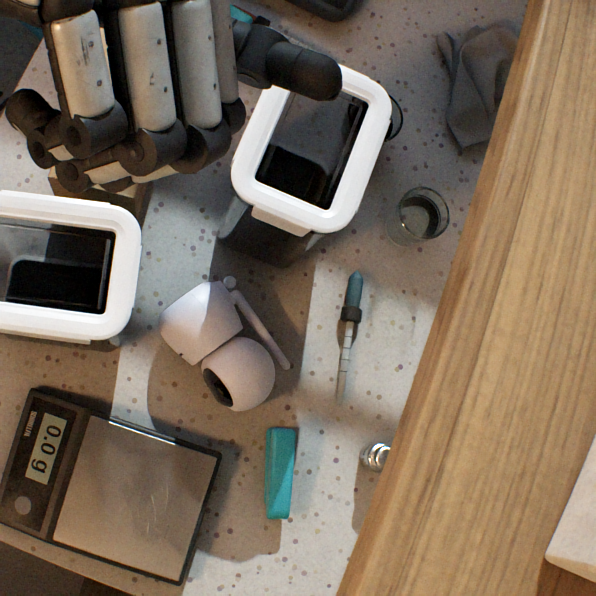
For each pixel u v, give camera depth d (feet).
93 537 2.424
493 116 3.049
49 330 1.976
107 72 0.965
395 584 0.858
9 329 1.960
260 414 2.701
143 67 0.987
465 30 3.092
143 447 2.500
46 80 2.740
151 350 2.667
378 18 3.024
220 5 1.123
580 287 0.958
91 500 2.442
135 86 0.996
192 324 2.466
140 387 2.641
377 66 2.987
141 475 2.485
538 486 0.907
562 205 0.971
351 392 2.771
